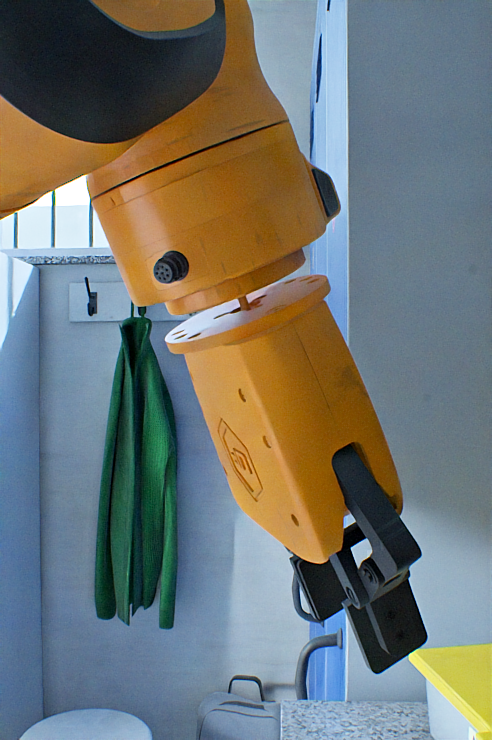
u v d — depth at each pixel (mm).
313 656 1344
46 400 1865
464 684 511
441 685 517
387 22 637
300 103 1822
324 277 302
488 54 631
